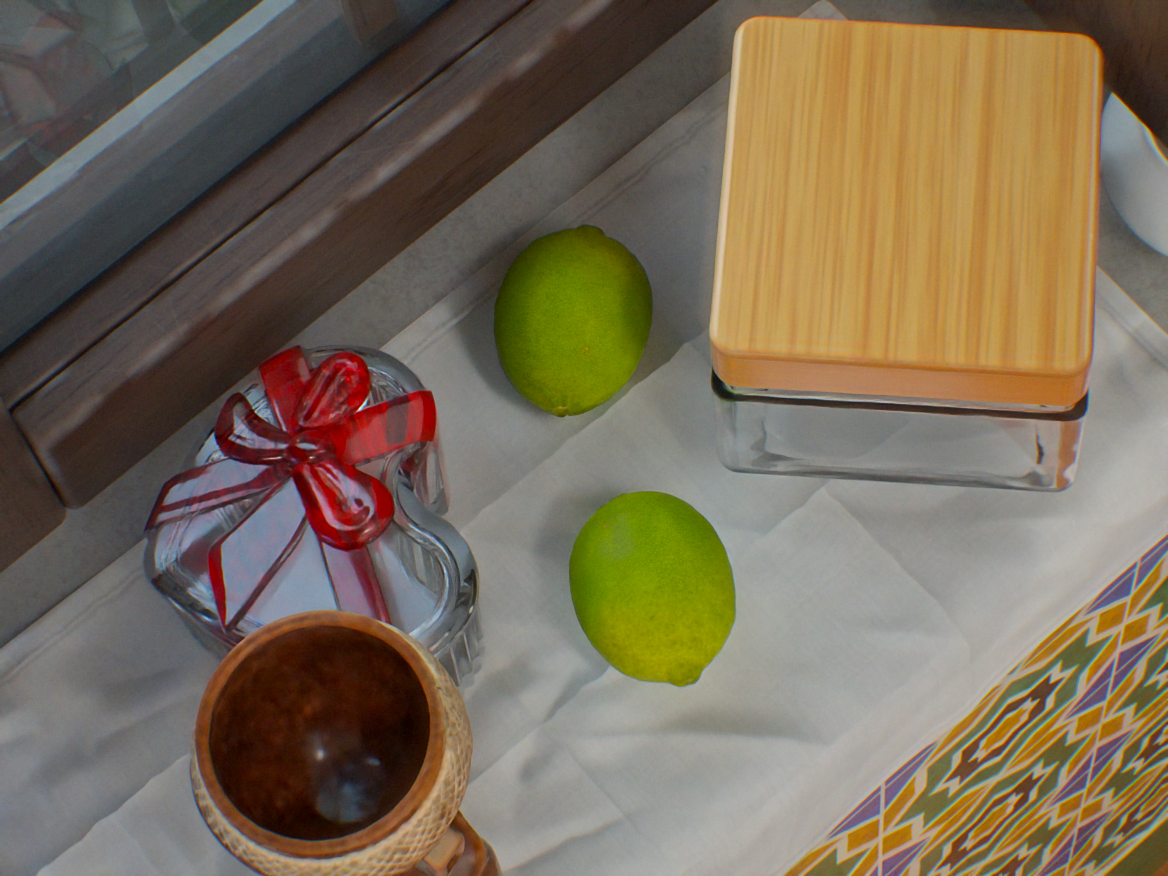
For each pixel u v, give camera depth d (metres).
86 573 1.222
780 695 1.182
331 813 1.031
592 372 1.189
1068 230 1.104
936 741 1.424
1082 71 1.126
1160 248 1.205
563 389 1.192
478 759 1.183
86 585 1.220
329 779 1.036
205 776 0.980
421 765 1.025
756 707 1.181
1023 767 1.598
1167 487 1.225
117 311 1.150
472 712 1.190
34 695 1.205
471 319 1.248
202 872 1.175
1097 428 1.211
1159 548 1.453
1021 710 1.499
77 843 1.182
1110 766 1.762
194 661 1.205
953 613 1.189
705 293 1.244
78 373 1.142
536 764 1.180
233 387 1.246
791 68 1.135
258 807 1.020
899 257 1.105
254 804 1.019
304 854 0.970
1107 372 1.220
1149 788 1.903
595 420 1.228
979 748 1.496
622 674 1.191
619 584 1.147
